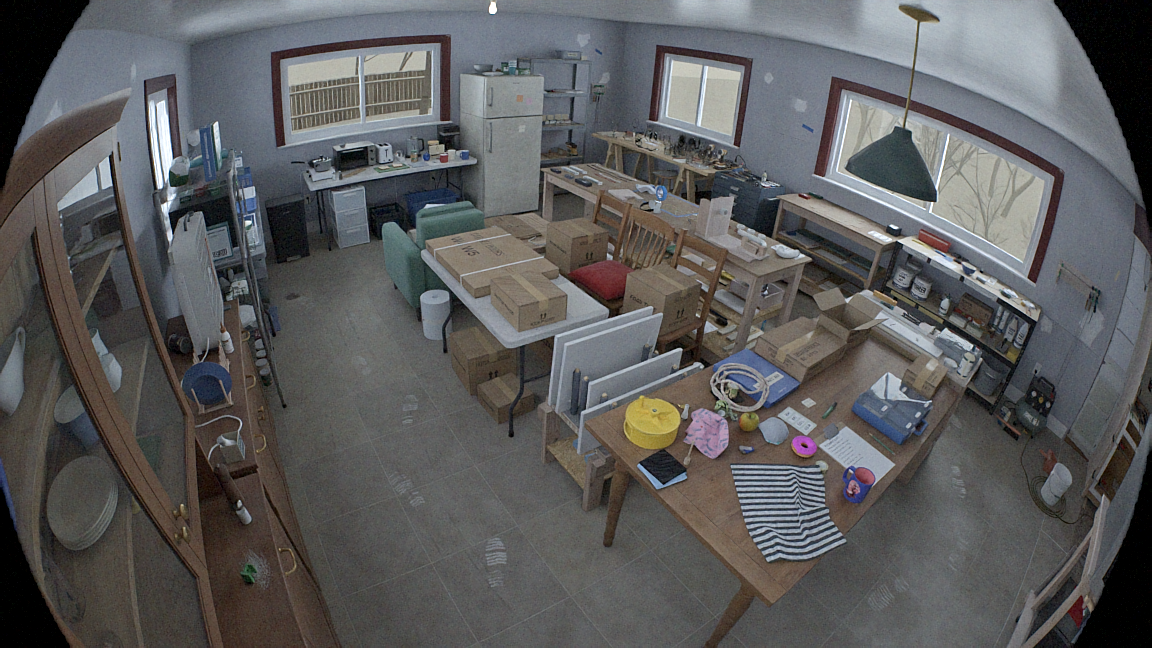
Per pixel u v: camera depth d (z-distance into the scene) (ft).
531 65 17.923
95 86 3.233
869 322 7.963
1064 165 7.853
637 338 8.107
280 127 14.787
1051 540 6.647
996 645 5.049
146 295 3.105
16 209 0.837
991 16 2.451
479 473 8.594
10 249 0.817
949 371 7.399
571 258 11.712
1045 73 3.008
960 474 8.730
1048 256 9.212
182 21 5.637
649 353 8.511
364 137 16.882
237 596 3.430
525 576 6.942
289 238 14.880
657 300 9.601
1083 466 8.372
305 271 14.658
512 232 13.970
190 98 11.877
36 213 1.102
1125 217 5.977
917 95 11.388
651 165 21.351
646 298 9.835
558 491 8.389
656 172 18.878
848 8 5.257
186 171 6.619
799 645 5.938
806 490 5.363
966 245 11.415
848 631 6.035
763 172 17.249
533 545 7.427
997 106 9.237
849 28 7.239
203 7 5.080
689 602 6.661
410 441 9.088
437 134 17.958
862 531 7.677
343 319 12.446
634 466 5.648
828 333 7.878
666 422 5.944
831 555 7.290
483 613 6.356
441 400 10.137
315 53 14.169
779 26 10.431
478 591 6.653
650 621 6.394
